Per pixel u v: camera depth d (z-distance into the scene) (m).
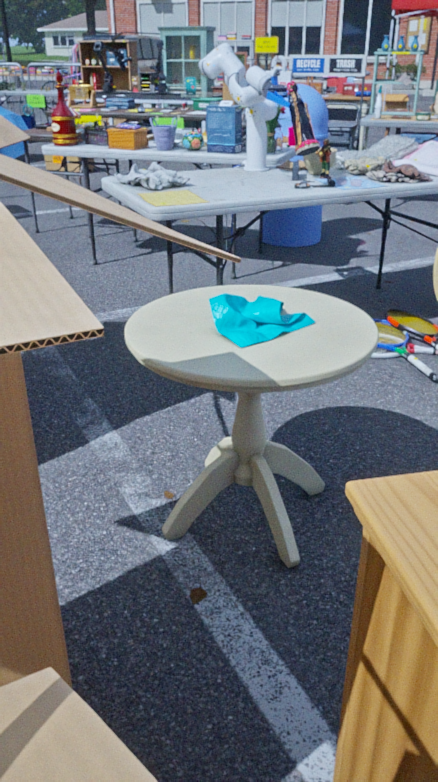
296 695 1.441
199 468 2.226
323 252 4.621
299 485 2.045
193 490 1.864
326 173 2.990
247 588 1.728
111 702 1.426
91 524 1.963
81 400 2.661
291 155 3.881
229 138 3.693
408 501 0.669
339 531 1.934
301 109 2.664
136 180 2.780
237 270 4.242
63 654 0.766
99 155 3.939
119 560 1.824
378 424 2.489
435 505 0.663
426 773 0.606
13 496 0.648
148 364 1.545
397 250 4.667
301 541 1.894
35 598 0.712
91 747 0.183
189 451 2.321
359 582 0.729
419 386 2.771
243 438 1.838
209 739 1.349
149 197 2.615
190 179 2.991
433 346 3.147
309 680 1.475
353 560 1.823
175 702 1.426
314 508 2.031
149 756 1.316
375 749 0.731
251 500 2.067
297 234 4.713
